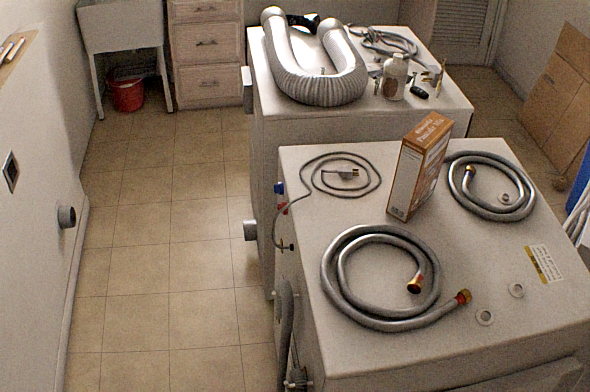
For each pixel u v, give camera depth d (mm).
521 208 1191
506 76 3748
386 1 3445
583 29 2667
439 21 3627
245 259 2314
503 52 3754
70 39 2578
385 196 1204
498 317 943
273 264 1942
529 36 3328
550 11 2992
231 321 2055
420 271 1003
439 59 3861
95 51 2784
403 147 1021
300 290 1116
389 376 894
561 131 2888
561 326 920
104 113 3222
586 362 1422
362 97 1552
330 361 871
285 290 1110
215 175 2756
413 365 878
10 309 1409
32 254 1674
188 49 2849
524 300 974
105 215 2496
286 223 1285
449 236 1112
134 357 1892
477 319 936
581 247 1249
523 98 3539
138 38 2781
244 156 2888
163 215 2511
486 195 1223
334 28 1727
